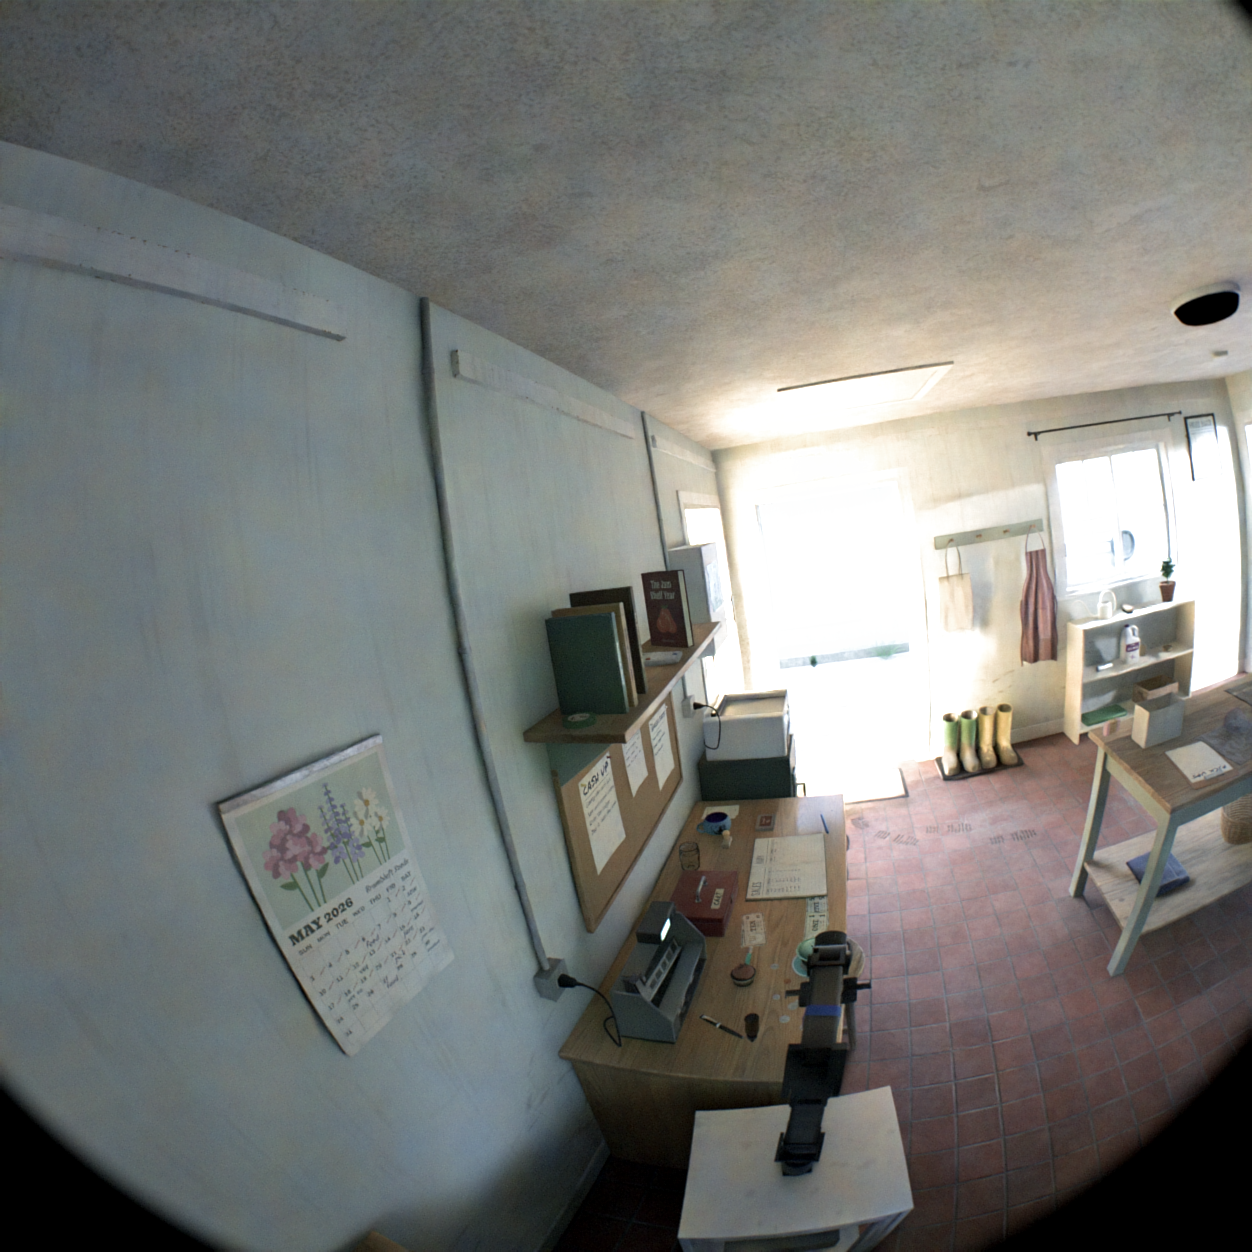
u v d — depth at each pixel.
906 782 3.028
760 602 3.675
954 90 0.435
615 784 1.396
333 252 0.711
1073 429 2.801
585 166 0.634
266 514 0.591
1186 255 0.693
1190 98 0.236
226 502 0.535
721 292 1.132
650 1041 0.861
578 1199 0.631
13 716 0.248
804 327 1.408
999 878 1.756
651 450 2.215
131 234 0.392
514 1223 0.434
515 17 0.352
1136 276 0.891
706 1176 0.435
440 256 0.810
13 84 0.136
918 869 2.095
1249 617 2.063
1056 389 2.580
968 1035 0.962
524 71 0.434
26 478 0.297
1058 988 0.942
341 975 0.484
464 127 0.511
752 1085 0.679
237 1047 0.305
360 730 0.673
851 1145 0.425
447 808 0.799
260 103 0.365
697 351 1.546
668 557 2.236
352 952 0.518
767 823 1.824
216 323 0.526
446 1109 0.517
